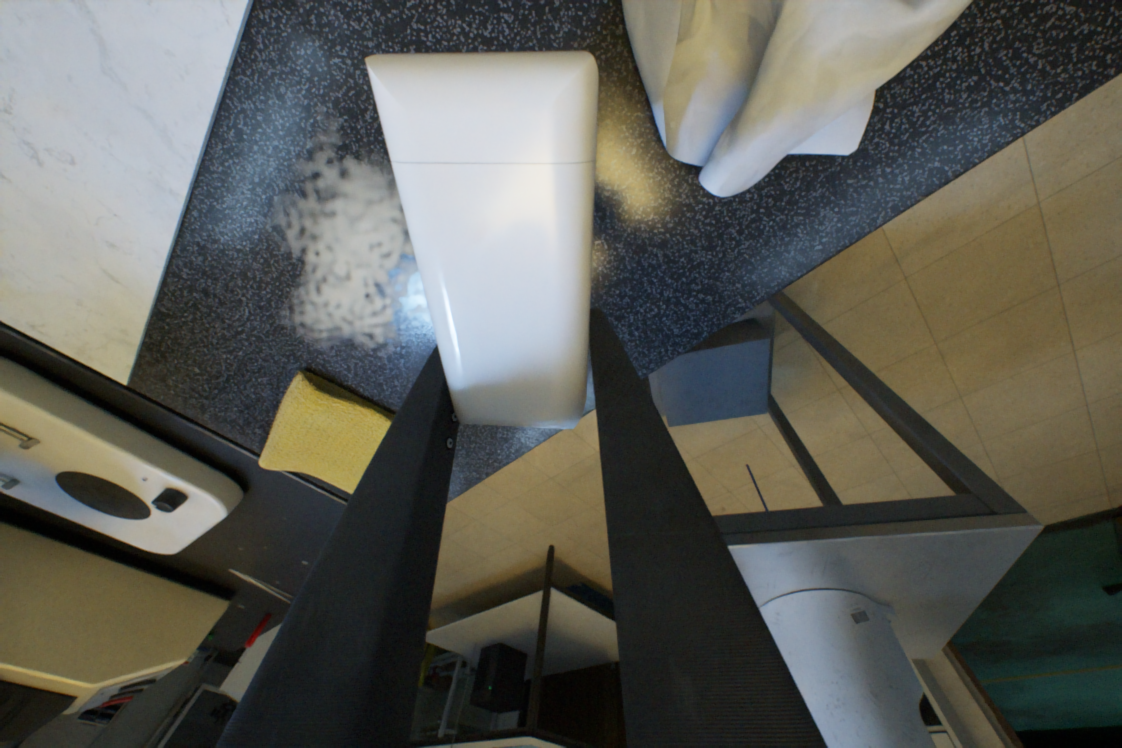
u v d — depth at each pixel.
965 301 1.037
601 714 2.422
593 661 2.415
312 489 0.430
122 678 0.507
